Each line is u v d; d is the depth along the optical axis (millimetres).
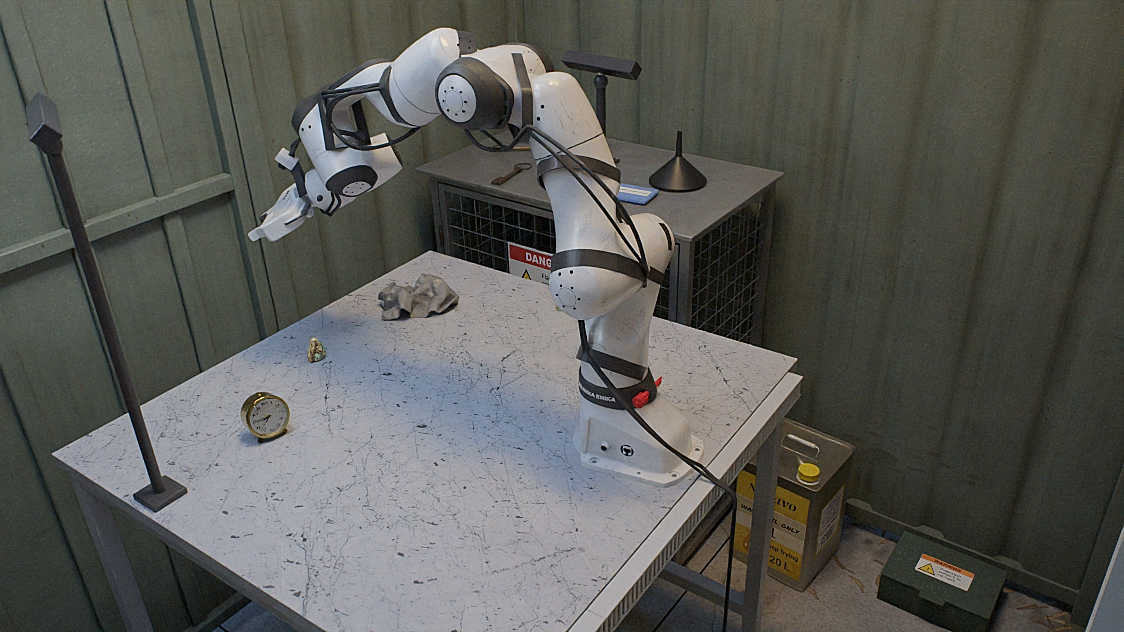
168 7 1742
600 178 1297
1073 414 2057
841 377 2394
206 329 1994
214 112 1869
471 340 1844
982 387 2164
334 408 1644
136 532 2005
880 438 2422
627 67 1623
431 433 1566
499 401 1646
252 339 2122
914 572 2286
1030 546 2258
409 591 1244
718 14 2188
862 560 2453
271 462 1509
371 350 1822
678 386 1670
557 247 1325
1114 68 1737
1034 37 1817
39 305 1696
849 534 2543
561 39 2512
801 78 2126
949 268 2095
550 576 1260
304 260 2189
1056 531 2199
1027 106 1876
